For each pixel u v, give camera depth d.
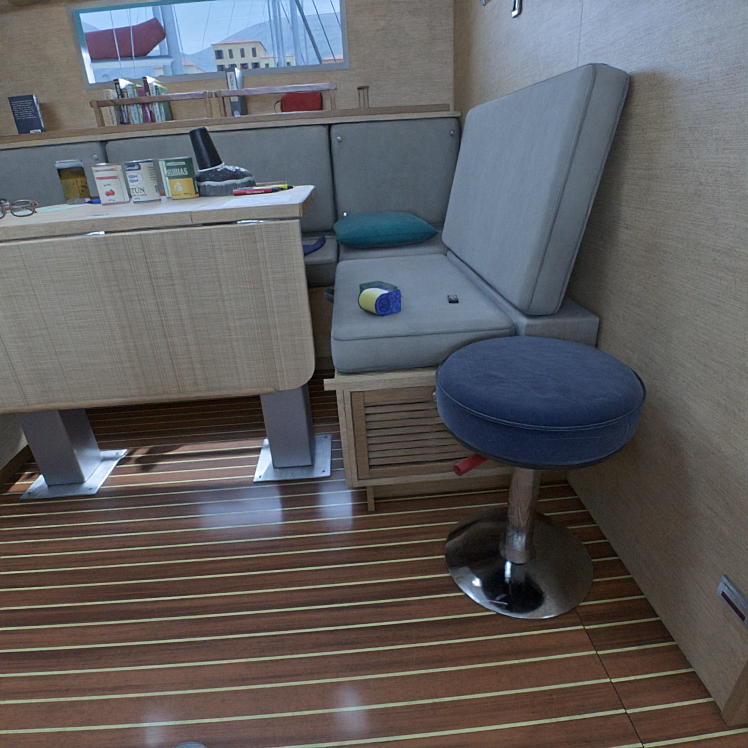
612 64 0.881
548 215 0.917
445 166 2.107
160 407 1.762
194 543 1.115
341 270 1.564
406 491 1.231
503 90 1.494
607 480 1.036
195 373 1.076
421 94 2.159
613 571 0.973
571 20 1.018
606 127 0.843
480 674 0.796
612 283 0.956
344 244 1.825
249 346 1.057
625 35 0.830
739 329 0.637
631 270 0.885
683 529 0.786
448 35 2.062
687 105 0.696
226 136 2.002
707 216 0.679
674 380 0.785
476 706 0.748
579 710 0.731
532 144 1.010
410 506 1.195
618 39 0.853
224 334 1.041
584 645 0.830
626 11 0.819
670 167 0.749
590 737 0.694
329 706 0.761
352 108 2.181
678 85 0.710
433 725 0.726
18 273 0.955
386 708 0.754
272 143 2.023
